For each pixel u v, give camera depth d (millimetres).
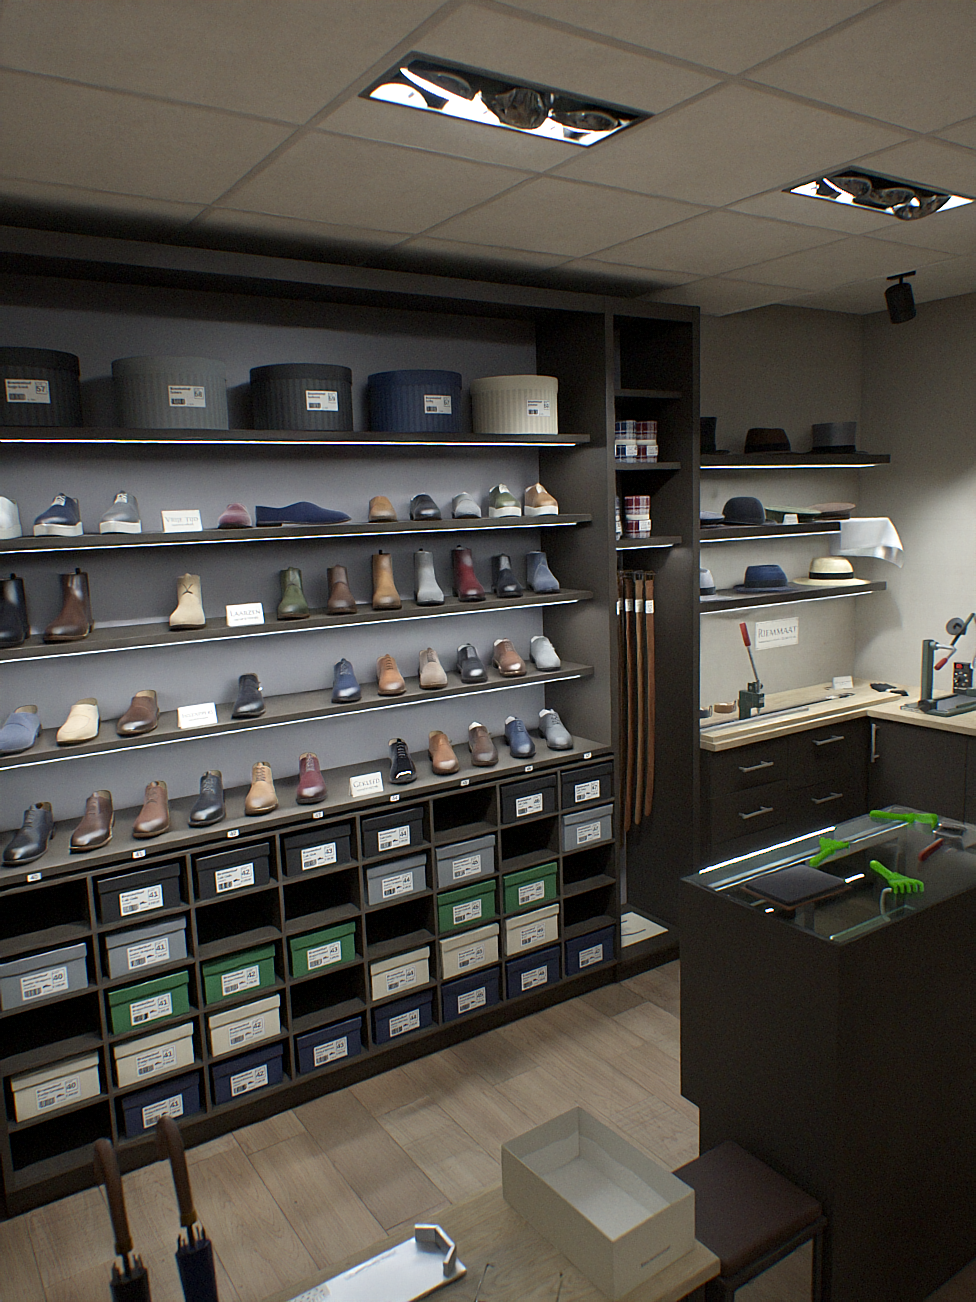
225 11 1508
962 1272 2313
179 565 3008
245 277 2638
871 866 2264
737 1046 2165
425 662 3348
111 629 2846
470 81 1771
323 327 3184
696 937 2236
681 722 3834
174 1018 2743
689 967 2268
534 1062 3235
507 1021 3487
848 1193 2016
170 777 3064
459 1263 1807
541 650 3596
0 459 2701
